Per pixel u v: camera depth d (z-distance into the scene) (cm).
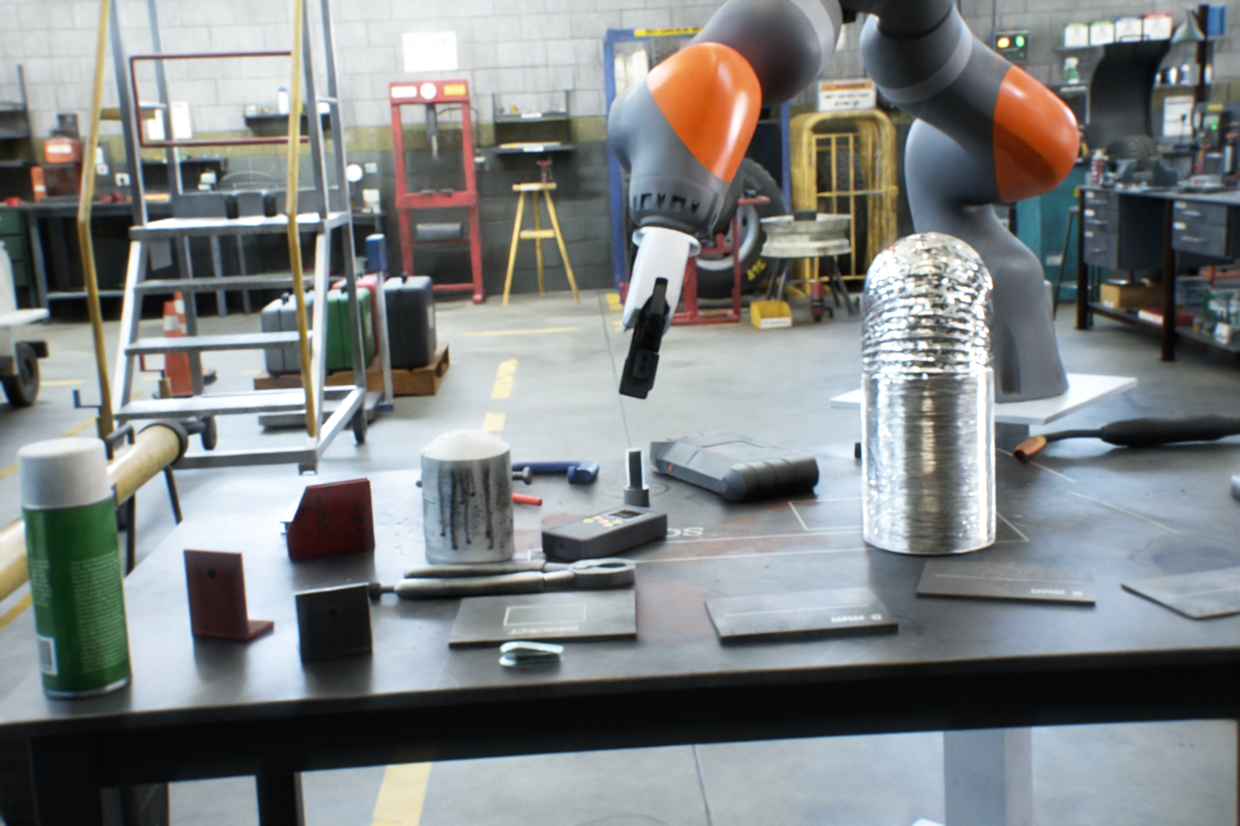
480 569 144.2
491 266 1212.1
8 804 275.2
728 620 127.2
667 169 157.4
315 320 544.6
